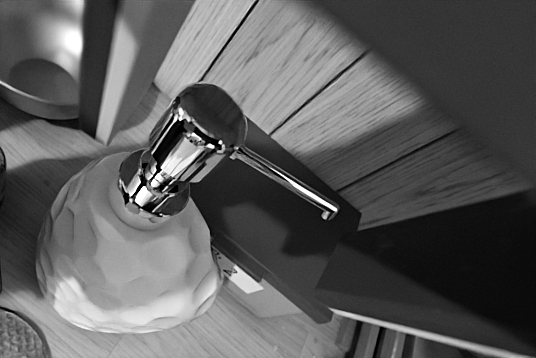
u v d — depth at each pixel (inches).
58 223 6.63
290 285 9.93
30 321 9.85
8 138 11.80
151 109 14.62
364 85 10.58
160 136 3.92
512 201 2.05
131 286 5.96
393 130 10.95
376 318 2.60
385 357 11.03
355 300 2.66
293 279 10.05
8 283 10.04
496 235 2.01
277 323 12.71
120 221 5.32
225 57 12.51
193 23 12.34
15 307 9.86
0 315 9.45
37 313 10.00
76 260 6.21
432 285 2.17
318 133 12.41
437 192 11.43
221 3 11.36
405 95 10.14
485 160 10.08
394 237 2.66
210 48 12.60
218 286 7.41
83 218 5.54
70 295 7.68
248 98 13.06
